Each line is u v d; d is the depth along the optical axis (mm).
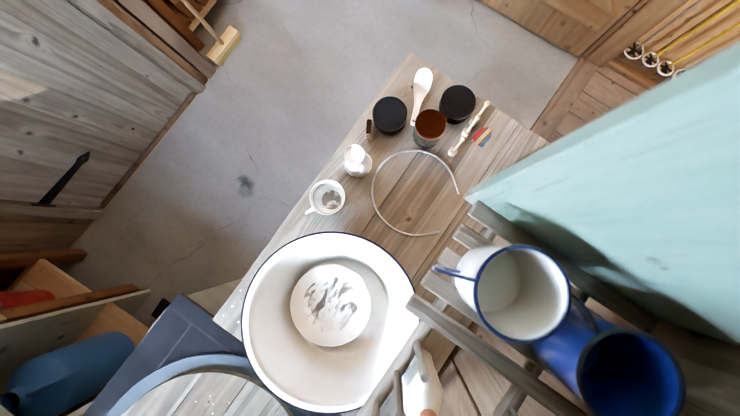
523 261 300
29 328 1015
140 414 659
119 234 1496
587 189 174
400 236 695
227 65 1572
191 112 1550
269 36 1586
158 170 1524
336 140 1535
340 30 1588
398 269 575
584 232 233
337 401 559
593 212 195
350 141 715
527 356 315
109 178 1427
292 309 645
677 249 175
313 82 1563
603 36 1416
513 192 249
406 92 725
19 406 923
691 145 108
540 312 264
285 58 1575
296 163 1525
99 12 1029
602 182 159
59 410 989
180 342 695
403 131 717
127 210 1506
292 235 696
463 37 1582
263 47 1580
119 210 1506
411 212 700
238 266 1480
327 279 658
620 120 121
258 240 1491
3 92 963
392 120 667
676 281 213
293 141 1535
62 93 1087
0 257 1183
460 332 317
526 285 306
